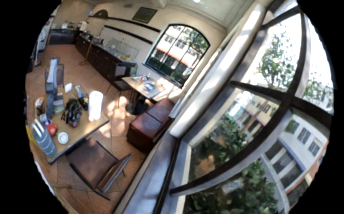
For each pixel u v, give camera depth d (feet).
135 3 6.190
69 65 4.571
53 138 0.564
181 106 4.686
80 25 6.154
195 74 8.044
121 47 8.371
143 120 4.652
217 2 3.288
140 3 6.179
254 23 1.176
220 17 4.802
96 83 6.206
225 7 3.376
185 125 2.319
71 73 4.366
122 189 2.156
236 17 3.644
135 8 6.489
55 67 0.714
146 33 7.510
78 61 6.140
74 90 1.941
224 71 1.771
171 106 8.125
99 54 6.820
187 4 5.033
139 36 7.667
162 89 7.626
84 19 6.439
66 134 0.947
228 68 1.732
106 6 6.263
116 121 4.988
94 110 1.831
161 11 6.453
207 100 2.031
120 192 1.986
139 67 8.759
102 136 3.571
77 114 1.264
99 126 1.949
